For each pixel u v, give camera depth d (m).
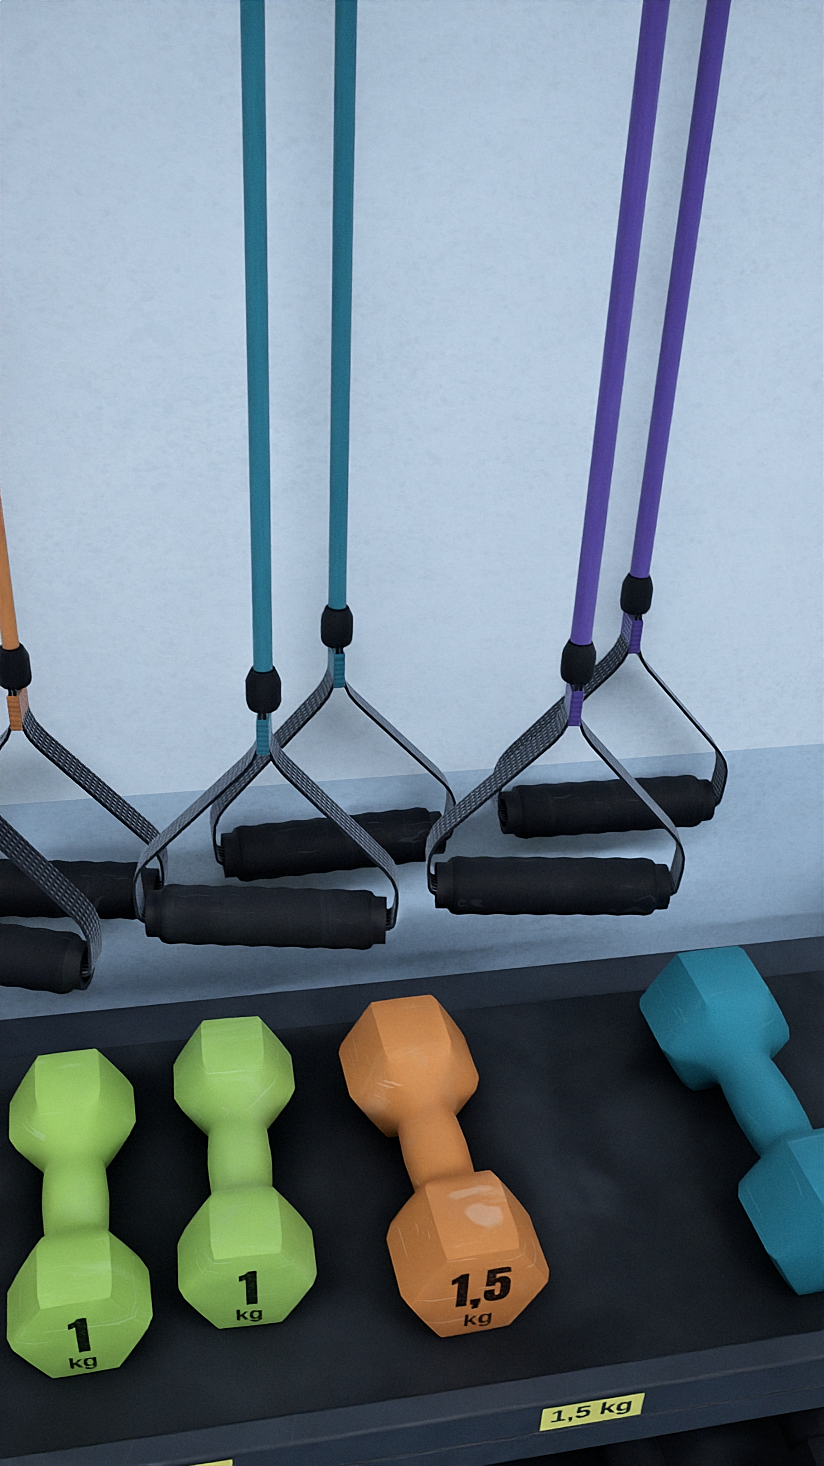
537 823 0.792
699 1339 0.624
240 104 0.590
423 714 0.776
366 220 0.626
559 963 0.842
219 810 0.746
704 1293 0.644
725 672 0.800
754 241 0.666
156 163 0.596
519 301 0.660
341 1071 0.754
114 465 0.665
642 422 0.706
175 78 0.580
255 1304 0.608
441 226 0.634
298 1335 0.618
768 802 0.860
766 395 0.711
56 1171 0.640
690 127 0.614
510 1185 0.693
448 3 0.584
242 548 0.701
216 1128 0.669
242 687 0.744
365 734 0.775
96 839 0.779
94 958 0.693
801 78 0.629
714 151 0.639
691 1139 0.723
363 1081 0.695
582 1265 0.655
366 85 0.596
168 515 0.684
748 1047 0.716
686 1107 0.742
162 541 0.691
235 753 0.766
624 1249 0.663
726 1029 0.719
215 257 0.622
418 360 0.666
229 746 0.763
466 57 0.597
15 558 0.681
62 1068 0.676
